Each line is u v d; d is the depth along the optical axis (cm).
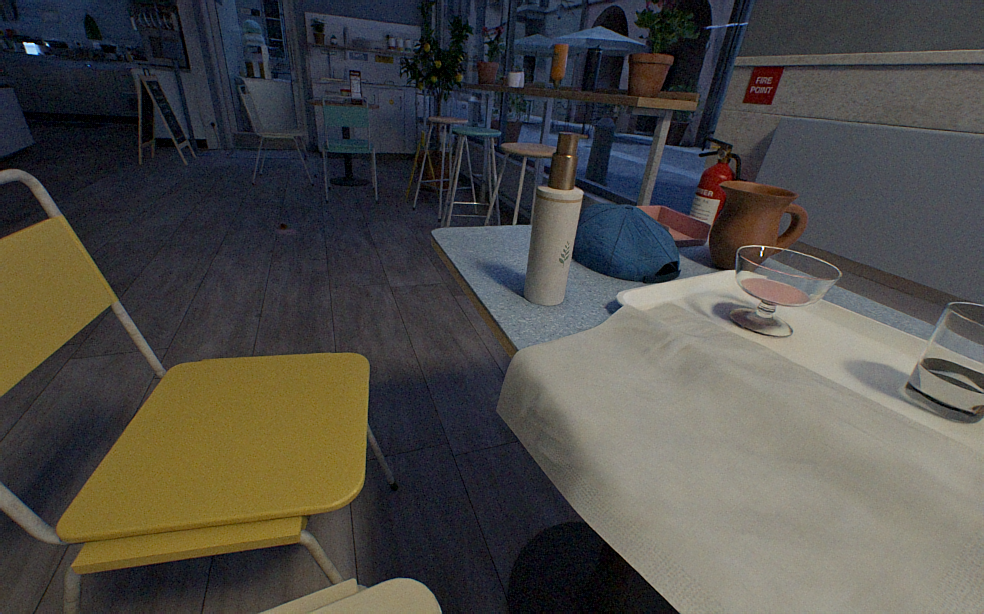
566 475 33.7
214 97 521.5
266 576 92.7
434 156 430.9
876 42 120.6
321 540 100.7
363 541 101.3
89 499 56.0
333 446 67.0
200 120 531.5
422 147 503.6
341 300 208.0
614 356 45.1
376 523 105.6
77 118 664.2
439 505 111.5
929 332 56.5
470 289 59.1
